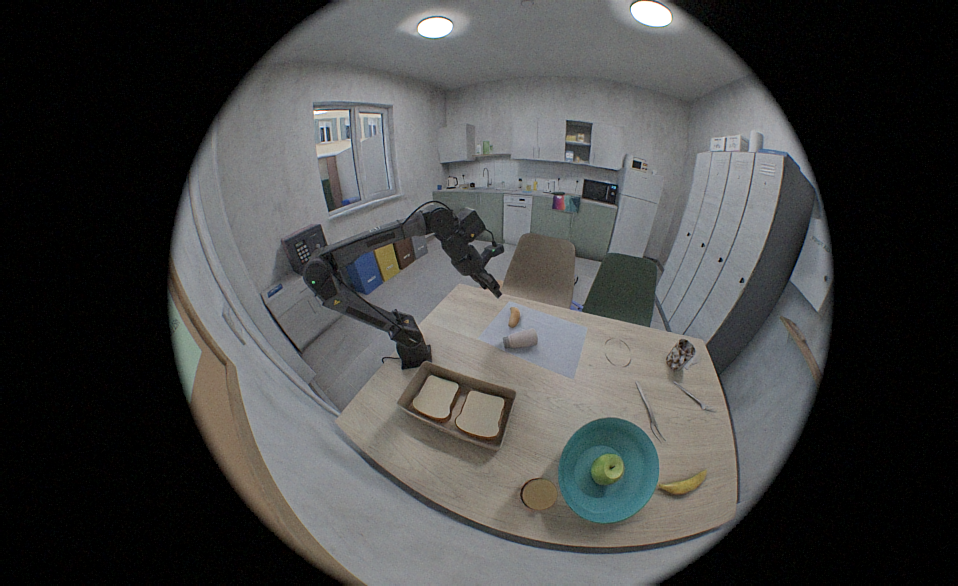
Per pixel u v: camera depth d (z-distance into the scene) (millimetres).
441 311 753
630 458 290
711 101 755
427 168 2843
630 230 2301
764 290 523
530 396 473
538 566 95
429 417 397
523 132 2328
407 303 1944
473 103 2475
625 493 223
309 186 1251
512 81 2075
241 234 695
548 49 1165
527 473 310
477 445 365
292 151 912
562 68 1571
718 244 900
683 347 493
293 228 1226
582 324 695
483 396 446
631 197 2068
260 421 84
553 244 1128
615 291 1045
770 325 515
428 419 406
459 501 253
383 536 75
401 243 2414
